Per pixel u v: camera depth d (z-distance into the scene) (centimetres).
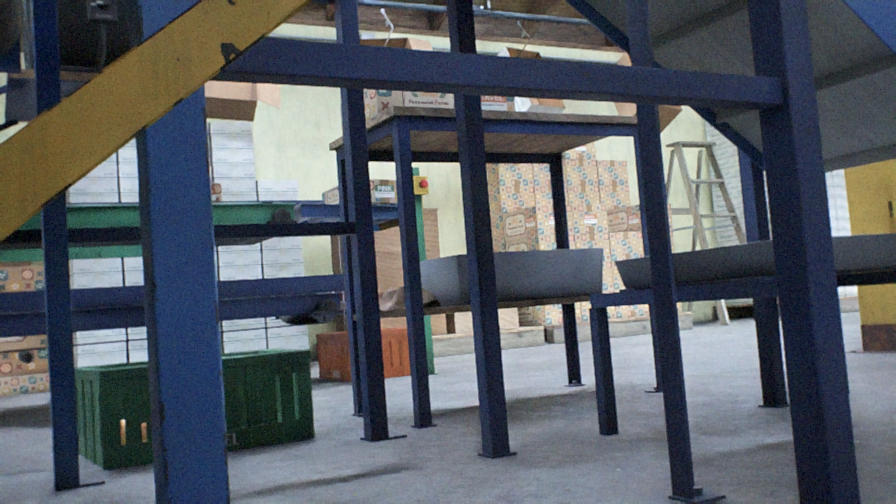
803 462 93.8
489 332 169.5
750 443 161.4
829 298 93.5
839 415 92.4
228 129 543.5
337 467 170.9
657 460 152.2
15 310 326.0
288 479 162.2
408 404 276.3
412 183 223.6
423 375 219.8
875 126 182.3
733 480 131.9
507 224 623.5
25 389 490.9
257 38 54.0
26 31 355.3
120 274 505.6
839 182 741.0
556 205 298.6
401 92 238.2
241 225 191.9
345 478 158.7
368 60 71.3
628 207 645.2
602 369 183.9
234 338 533.1
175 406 60.8
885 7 157.4
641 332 611.1
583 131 251.2
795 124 93.6
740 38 176.7
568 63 81.0
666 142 775.0
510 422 215.7
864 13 154.4
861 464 136.0
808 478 93.3
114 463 191.7
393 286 541.4
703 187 790.7
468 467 159.8
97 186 504.4
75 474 170.8
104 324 339.4
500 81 77.2
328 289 384.8
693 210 684.7
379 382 202.7
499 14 566.1
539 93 80.4
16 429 295.9
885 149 187.8
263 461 185.6
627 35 191.7
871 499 114.3
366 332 202.4
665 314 123.1
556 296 249.3
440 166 664.7
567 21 592.1
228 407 206.3
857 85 173.8
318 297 381.4
